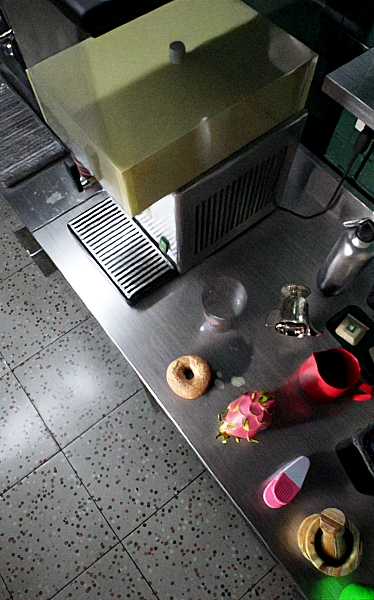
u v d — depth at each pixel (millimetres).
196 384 822
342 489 766
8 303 1916
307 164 968
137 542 1521
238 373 856
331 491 765
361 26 693
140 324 903
